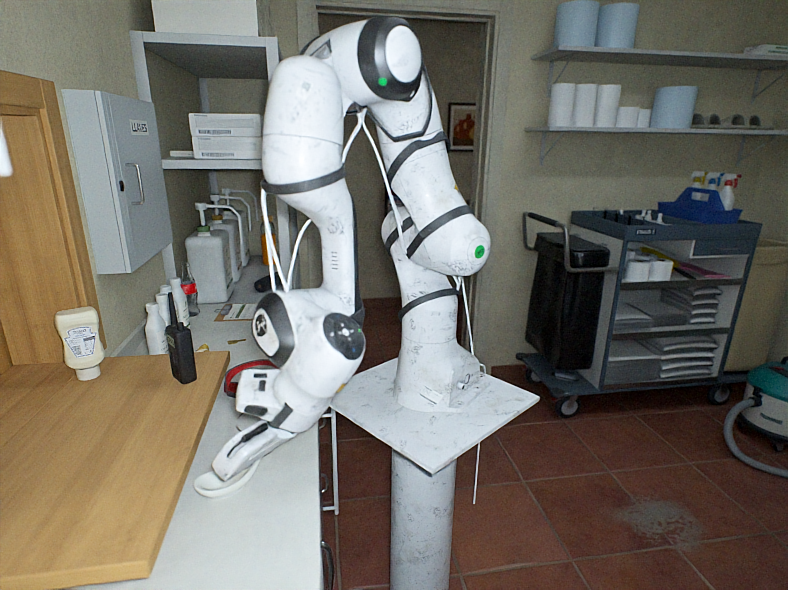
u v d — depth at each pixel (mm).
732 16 2549
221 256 1718
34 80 866
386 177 812
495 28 2375
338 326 628
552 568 1688
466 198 4113
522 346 2994
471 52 3743
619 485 2102
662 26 2505
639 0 2445
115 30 1276
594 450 2338
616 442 2402
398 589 1108
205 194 2249
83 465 718
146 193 1243
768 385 2307
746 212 2949
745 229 2341
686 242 2368
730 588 1620
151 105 1311
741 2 2533
